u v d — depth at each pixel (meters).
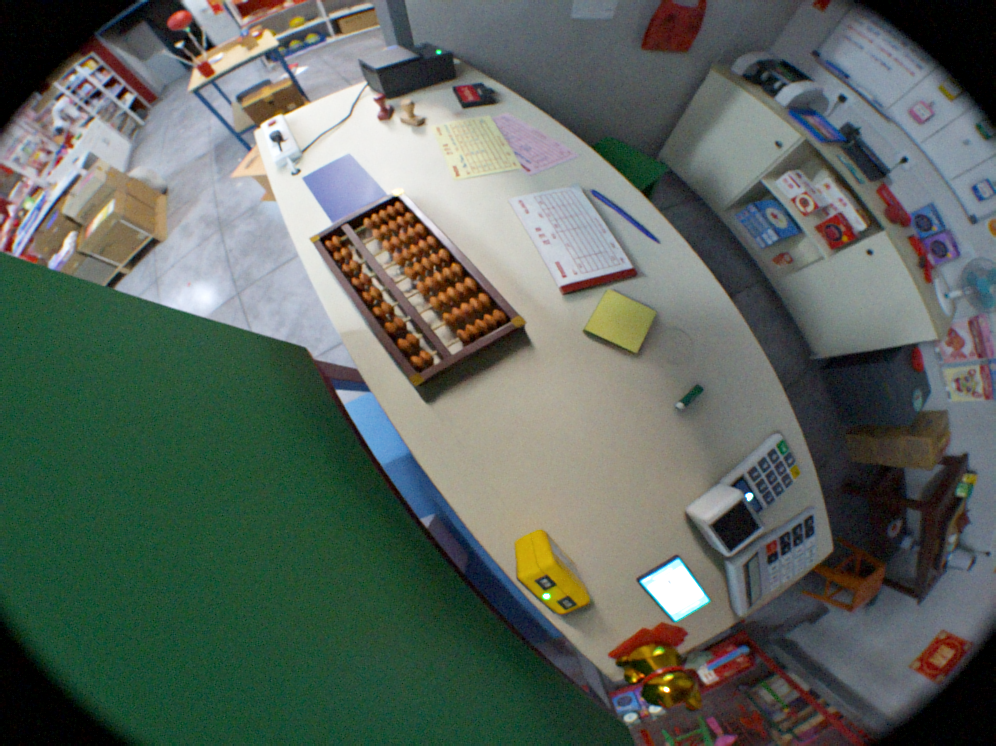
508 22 0.425
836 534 1.280
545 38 0.512
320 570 0.246
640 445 0.432
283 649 0.139
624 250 0.455
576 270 0.440
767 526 0.419
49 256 0.832
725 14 0.337
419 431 0.434
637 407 0.436
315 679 0.134
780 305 1.393
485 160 0.467
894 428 1.027
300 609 0.187
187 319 0.259
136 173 1.133
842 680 0.513
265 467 0.276
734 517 0.361
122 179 0.976
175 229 1.446
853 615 0.906
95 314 0.139
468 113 0.482
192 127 1.563
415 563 0.410
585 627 0.406
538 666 0.439
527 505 0.425
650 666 0.321
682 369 0.440
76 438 0.098
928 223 0.500
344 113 0.487
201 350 0.266
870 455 1.158
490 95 0.469
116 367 0.152
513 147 0.471
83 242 0.905
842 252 0.866
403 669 0.214
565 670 1.230
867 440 1.165
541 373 0.440
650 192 1.133
